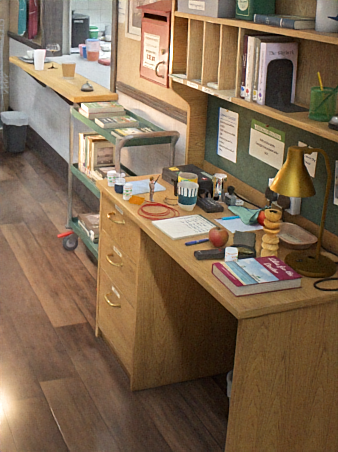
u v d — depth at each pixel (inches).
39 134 221.95
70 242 145.04
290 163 72.47
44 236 153.43
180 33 105.56
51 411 91.93
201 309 97.04
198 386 97.20
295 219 86.40
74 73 179.54
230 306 67.32
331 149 79.26
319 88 76.90
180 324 96.47
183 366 98.02
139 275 93.03
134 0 139.56
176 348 97.06
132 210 93.69
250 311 66.14
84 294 126.03
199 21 100.66
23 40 235.97
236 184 100.67
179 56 106.20
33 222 161.82
